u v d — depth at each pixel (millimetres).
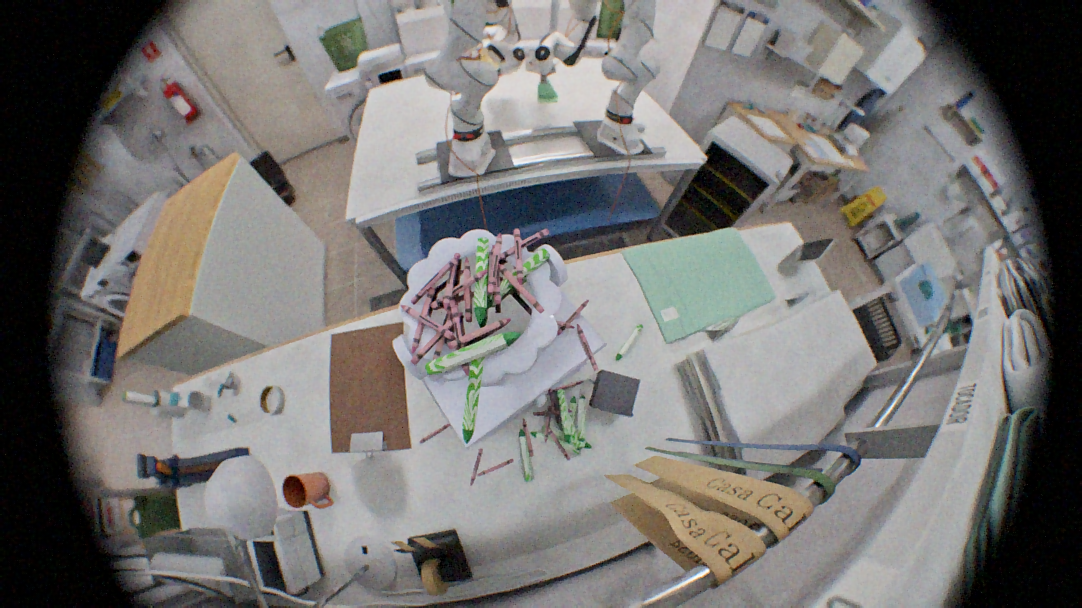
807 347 579
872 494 285
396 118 1156
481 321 330
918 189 1535
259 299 972
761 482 195
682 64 1337
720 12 925
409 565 467
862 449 161
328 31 1108
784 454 475
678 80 1441
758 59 1231
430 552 470
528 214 1630
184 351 673
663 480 403
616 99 874
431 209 1605
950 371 370
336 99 1326
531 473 560
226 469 209
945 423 68
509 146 1087
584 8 653
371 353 628
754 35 1049
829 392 530
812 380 546
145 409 1065
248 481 217
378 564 442
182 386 513
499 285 344
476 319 354
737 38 1084
